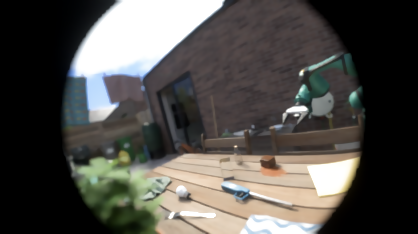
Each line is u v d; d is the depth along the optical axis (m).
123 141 4.781
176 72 3.545
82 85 1.227
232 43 2.380
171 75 3.710
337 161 0.462
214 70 2.759
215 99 2.899
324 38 1.511
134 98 1.654
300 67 1.799
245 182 0.532
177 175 0.775
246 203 0.409
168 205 0.494
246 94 2.424
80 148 3.761
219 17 2.417
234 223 0.340
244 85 2.413
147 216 0.196
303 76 0.665
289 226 0.265
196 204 0.466
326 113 1.546
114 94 1.475
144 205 0.217
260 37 2.051
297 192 0.386
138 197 0.181
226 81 2.633
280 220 0.292
